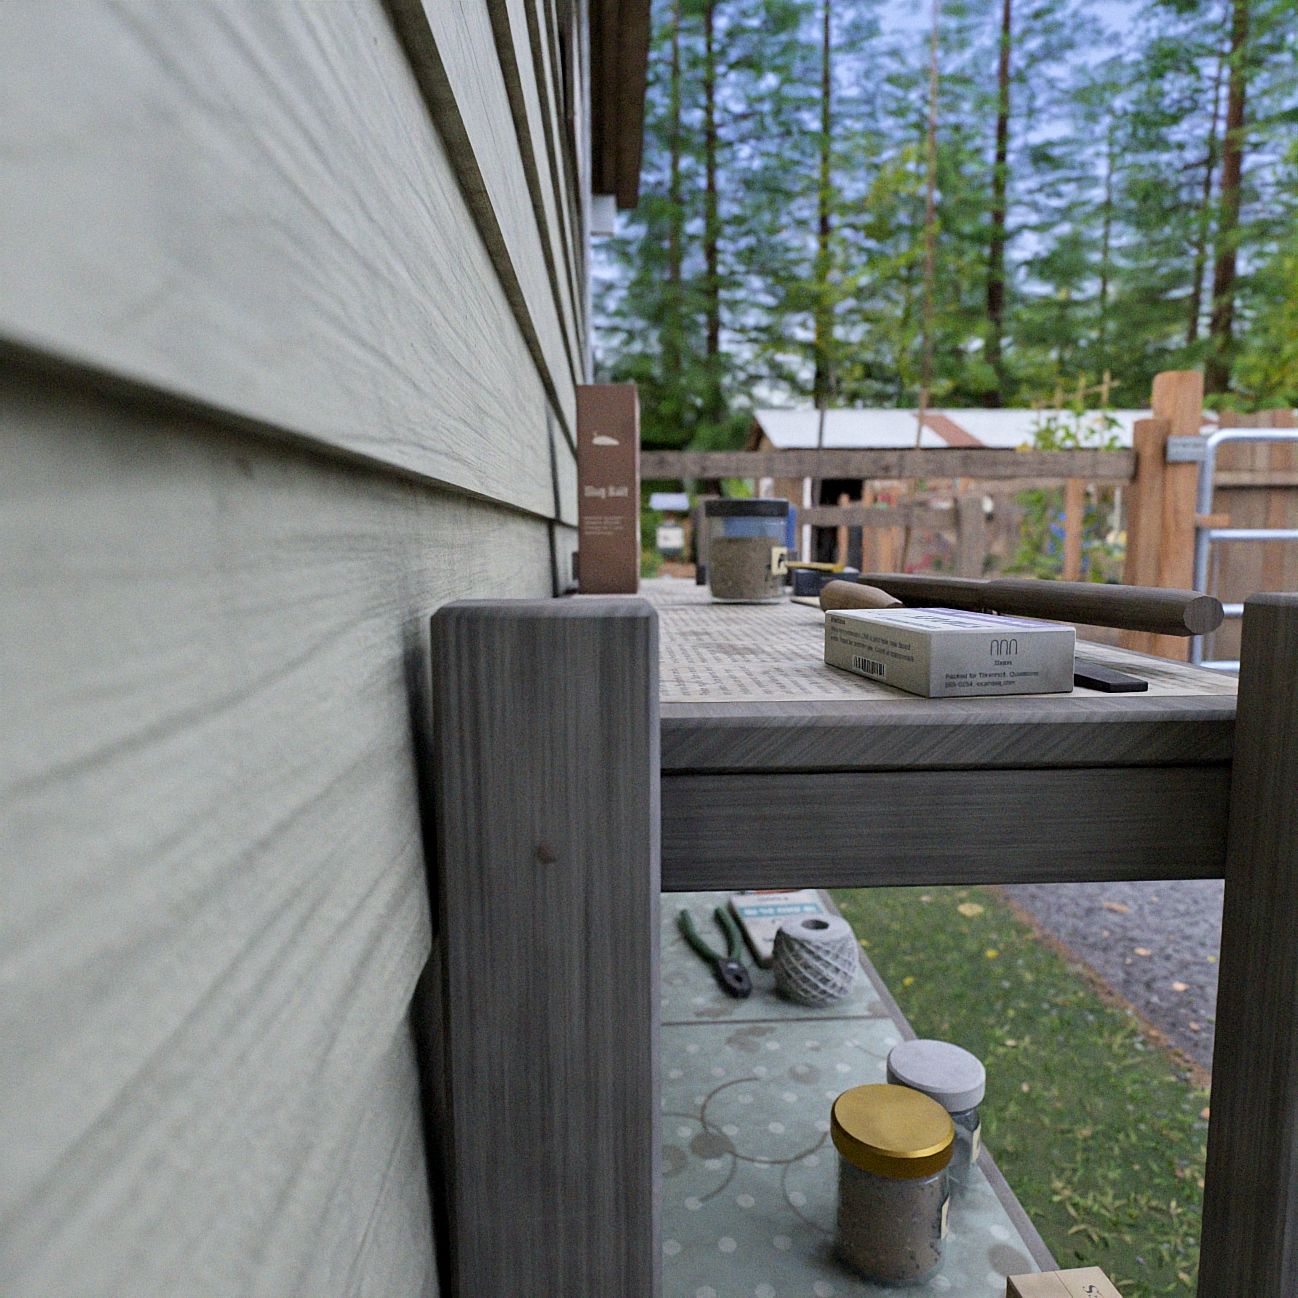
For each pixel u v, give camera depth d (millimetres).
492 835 269
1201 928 2274
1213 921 2314
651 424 21494
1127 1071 1638
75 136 96
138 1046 112
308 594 189
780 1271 570
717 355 22798
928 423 15929
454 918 271
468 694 264
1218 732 319
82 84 98
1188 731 318
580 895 273
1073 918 2337
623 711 267
